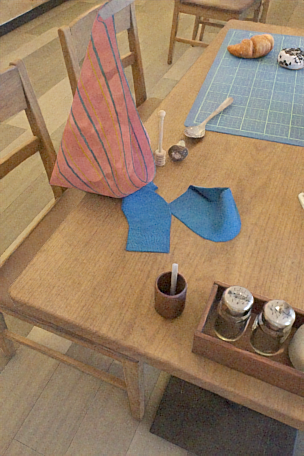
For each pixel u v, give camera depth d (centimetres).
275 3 359.8
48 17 336.2
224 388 43.0
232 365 43.7
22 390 112.7
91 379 114.9
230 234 58.2
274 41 111.6
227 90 90.9
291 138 76.7
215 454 99.4
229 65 100.5
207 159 72.4
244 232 59.3
